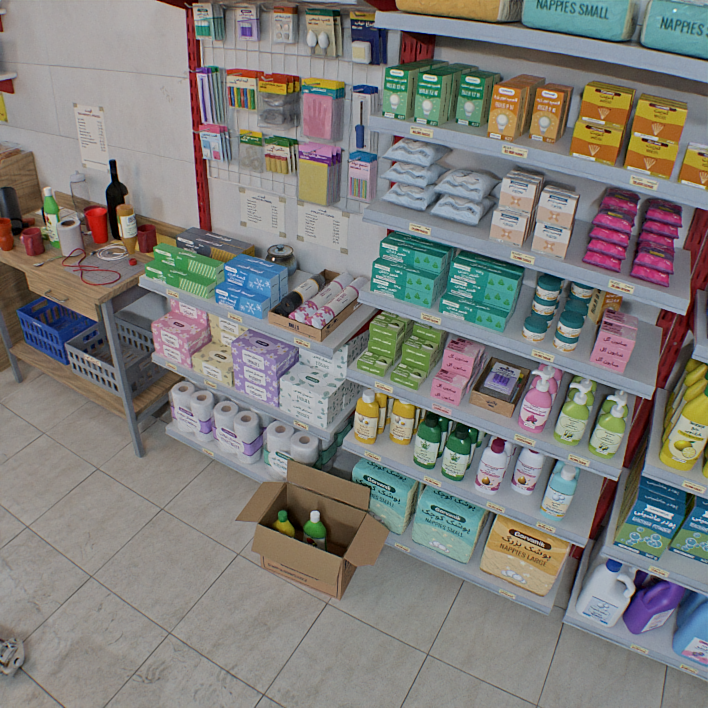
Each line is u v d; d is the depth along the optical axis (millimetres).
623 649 1857
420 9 1228
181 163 2277
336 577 1868
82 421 2709
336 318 1854
